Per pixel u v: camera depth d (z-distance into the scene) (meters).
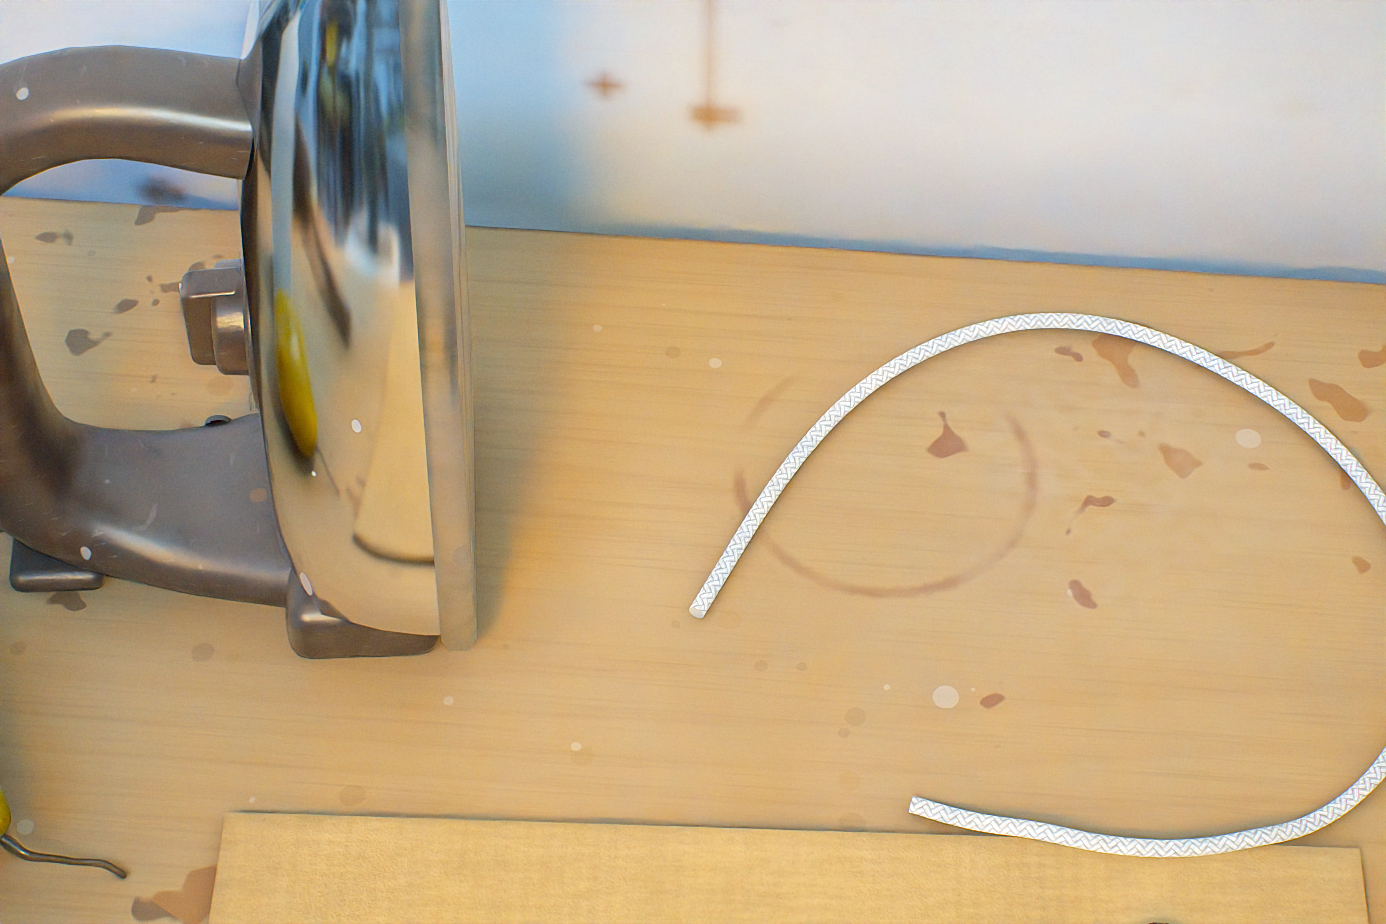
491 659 0.768
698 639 0.772
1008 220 0.874
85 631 0.773
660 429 0.815
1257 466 0.808
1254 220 0.865
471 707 0.759
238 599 0.768
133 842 0.734
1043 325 0.835
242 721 0.756
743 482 0.804
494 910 0.717
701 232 0.890
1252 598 0.781
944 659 0.768
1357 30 0.800
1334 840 0.735
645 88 0.841
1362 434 0.815
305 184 0.648
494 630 0.774
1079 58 0.818
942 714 0.758
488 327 0.838
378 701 0.760
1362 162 0.842
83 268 0.851
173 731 0.754
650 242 0.858
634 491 0.802
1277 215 0.862
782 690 0.762
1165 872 0.725
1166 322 0.840
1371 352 0.834
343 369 0.676
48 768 0.747
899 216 0.876
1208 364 0.826
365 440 0.689
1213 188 0.855
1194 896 0.720
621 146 0.862
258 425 0.788
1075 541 0.792
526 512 0.797
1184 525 0.796
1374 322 0.841
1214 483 0.805
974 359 0.831
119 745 0.751
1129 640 0.772
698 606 0.772
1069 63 0.820
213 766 0.747
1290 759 0.750
